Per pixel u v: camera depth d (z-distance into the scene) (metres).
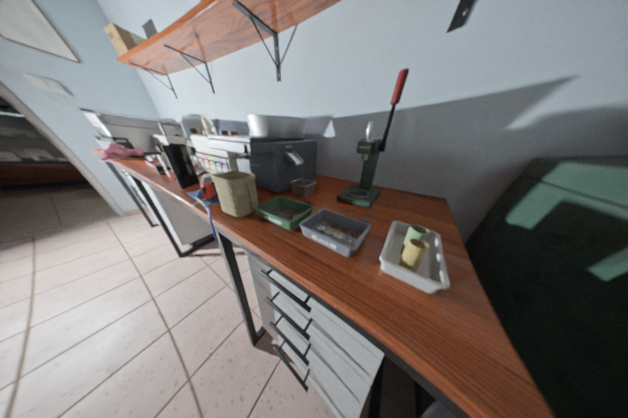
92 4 1.536
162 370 0.736
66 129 1.531
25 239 1.556
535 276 0.318
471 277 0.257
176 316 0.911
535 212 0.363
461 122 0.487
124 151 1.060
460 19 0.437
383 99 0.570
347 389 0.425
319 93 0.695
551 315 0.284
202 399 0.662
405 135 0.570
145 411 0.659
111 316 0.939
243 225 0.377
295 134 0.565
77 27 1.502
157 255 1.331
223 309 0.934
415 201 0.534
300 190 0.534
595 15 0.376
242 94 0.977
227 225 0.376
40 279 1.186
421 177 0.589
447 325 0.193
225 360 0.745
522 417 0.148
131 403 0.678
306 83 0.714
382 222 0.403
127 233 1.604
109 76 1.616
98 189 1.756
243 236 0.337
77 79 1.523
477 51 0.438
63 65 1.482
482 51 0.435
